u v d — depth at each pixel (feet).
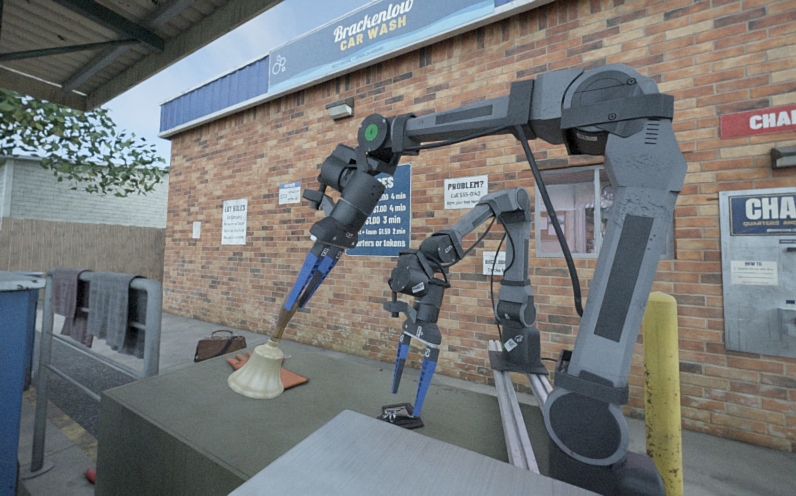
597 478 0.828
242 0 6.031
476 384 8.605
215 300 15.258
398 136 1.298
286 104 13.418
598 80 0.846
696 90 6.725
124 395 1.995
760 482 5.017
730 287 6.283
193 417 1.747
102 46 6.170
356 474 0.417
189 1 6.017
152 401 1.923
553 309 7.868
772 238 6.031
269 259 13.418
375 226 10.725
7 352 1.106
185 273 16.792
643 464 0.850
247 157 14.598
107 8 6.195
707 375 6.395
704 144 6.612
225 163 15.474
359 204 1.427
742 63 6.389
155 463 1.644
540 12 8.416
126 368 3.557
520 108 0.979
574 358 0.864
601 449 0.797
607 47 7.594
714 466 5.384
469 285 8.979
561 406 0.856
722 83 6.524
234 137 15.211
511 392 1.913
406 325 1.955
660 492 0.785
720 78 6.543
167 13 6.333
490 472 0.425
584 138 0.928
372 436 0.504
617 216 0.850
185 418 1.736
